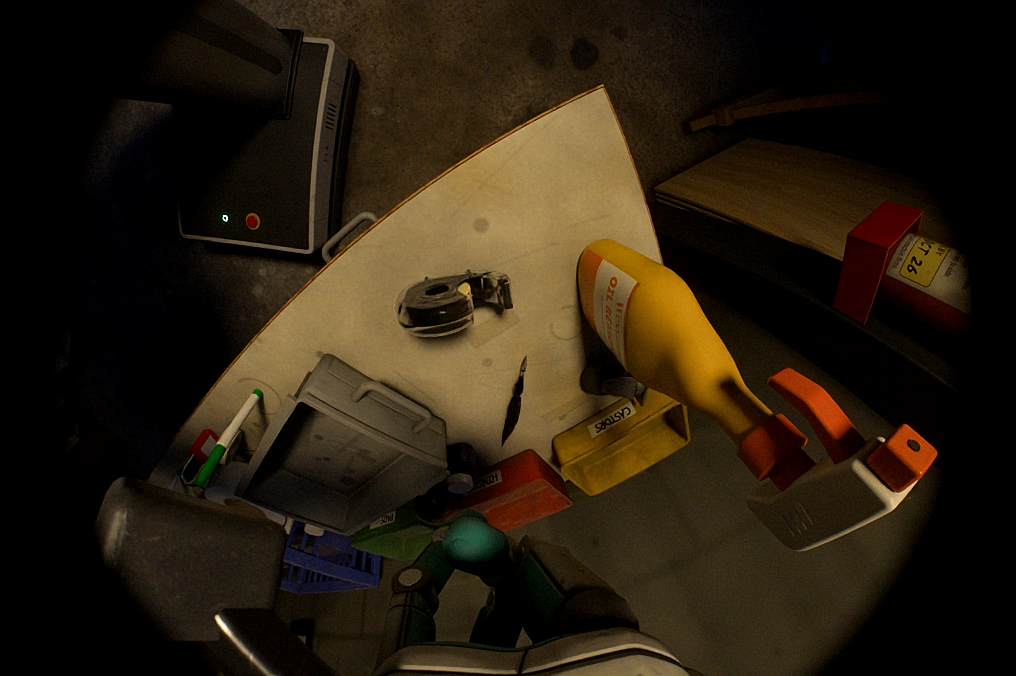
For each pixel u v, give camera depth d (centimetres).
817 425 7.3
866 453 5.5
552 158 21.3
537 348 31.8
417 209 21.7
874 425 26.4
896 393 22.7
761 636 19.5
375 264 23.5
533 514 46.9
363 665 38.0
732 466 38.5
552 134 20.2
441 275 25.3
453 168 20.6
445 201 21.8
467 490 35.5
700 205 76.9
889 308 24.5
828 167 55.5
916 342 19.7
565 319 30.3
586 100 18.9
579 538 44.1
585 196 23.5
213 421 29.3
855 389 30.9
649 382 19.7
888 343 22.8
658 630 27.2
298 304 23.8
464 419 36.1
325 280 23.2
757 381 45.4
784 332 45.2
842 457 6.2
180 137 41.1
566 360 33.6
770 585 23.4
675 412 39.8
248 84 32.7
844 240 42.0
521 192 22.5
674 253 74.3
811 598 19.0
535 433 40.5
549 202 23.3
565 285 28.1
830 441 6.8
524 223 24.0
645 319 17.4
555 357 33.0
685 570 31.6
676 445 42.1
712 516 35.1
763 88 71.9
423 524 41.1
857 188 45.7
